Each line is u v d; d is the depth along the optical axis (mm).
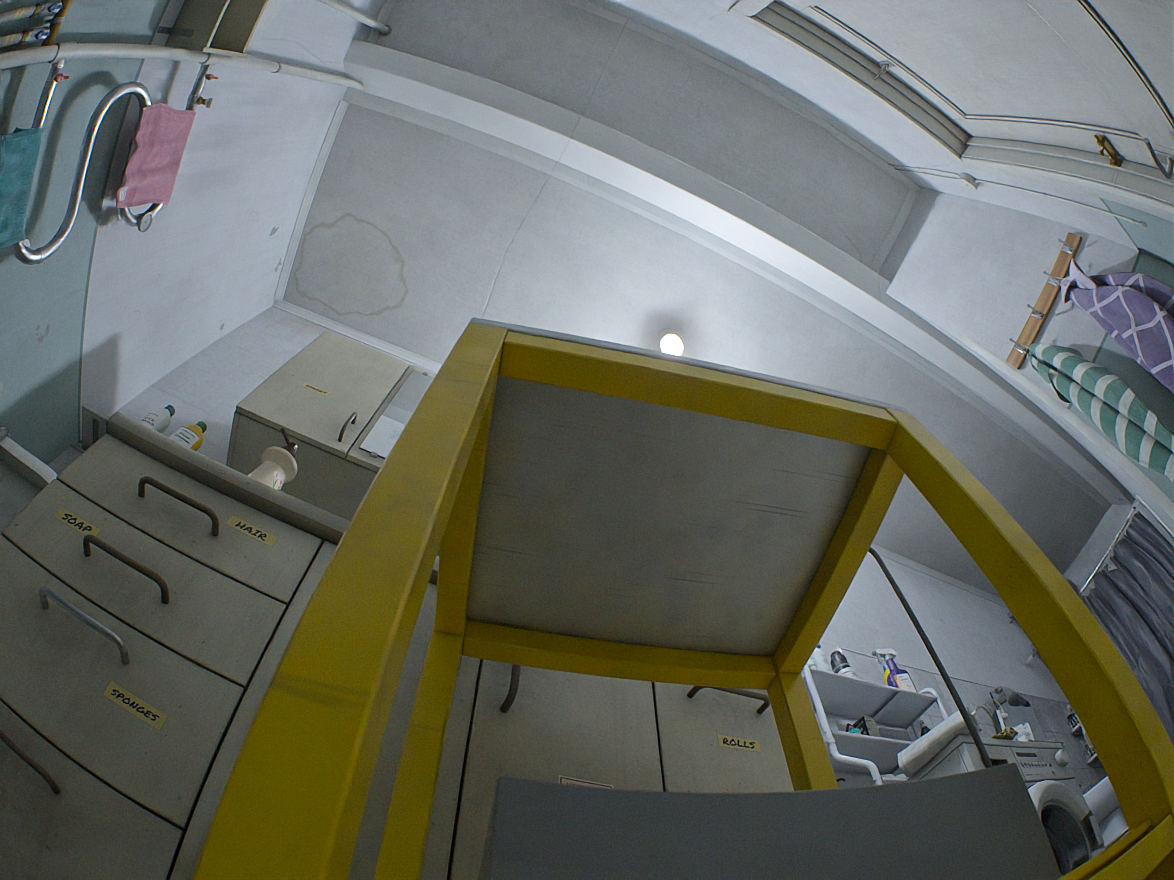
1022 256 1636
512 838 189
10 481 654
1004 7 713
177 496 666
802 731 590
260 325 2429
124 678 457
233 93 1408
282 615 658
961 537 405
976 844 191
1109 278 1119
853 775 1605
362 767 158
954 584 3442
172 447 751
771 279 2634
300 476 1350
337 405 1473
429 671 583
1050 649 281
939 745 1090
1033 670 2856
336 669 176
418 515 260
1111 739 200
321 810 129
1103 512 3277
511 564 634
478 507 588
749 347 2786
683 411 558
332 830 125
